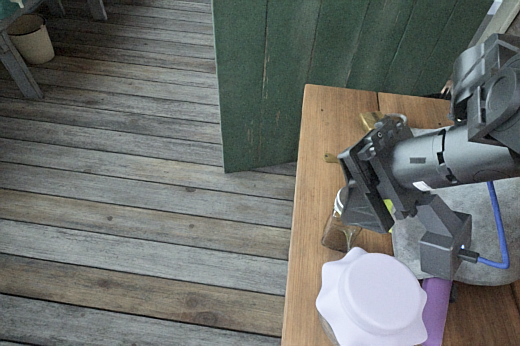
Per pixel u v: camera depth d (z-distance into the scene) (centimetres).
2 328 109.3
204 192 145.4
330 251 50.3
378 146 34.7
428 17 111.0
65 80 188.0
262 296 119.1
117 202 140.5
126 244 129.1
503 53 27.4
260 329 112.3
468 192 50.0
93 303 115.3
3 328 109.4
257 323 113.5
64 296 116.4
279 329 112.6
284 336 42.9
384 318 32.5
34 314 112.4
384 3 102.9
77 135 162.9
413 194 35.6
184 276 122.4
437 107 71.6
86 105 176.2
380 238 52.0
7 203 138.1
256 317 114.6
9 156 153.3
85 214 136.4
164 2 247.3
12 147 156.6
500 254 44.4
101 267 123.2
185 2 248.5
